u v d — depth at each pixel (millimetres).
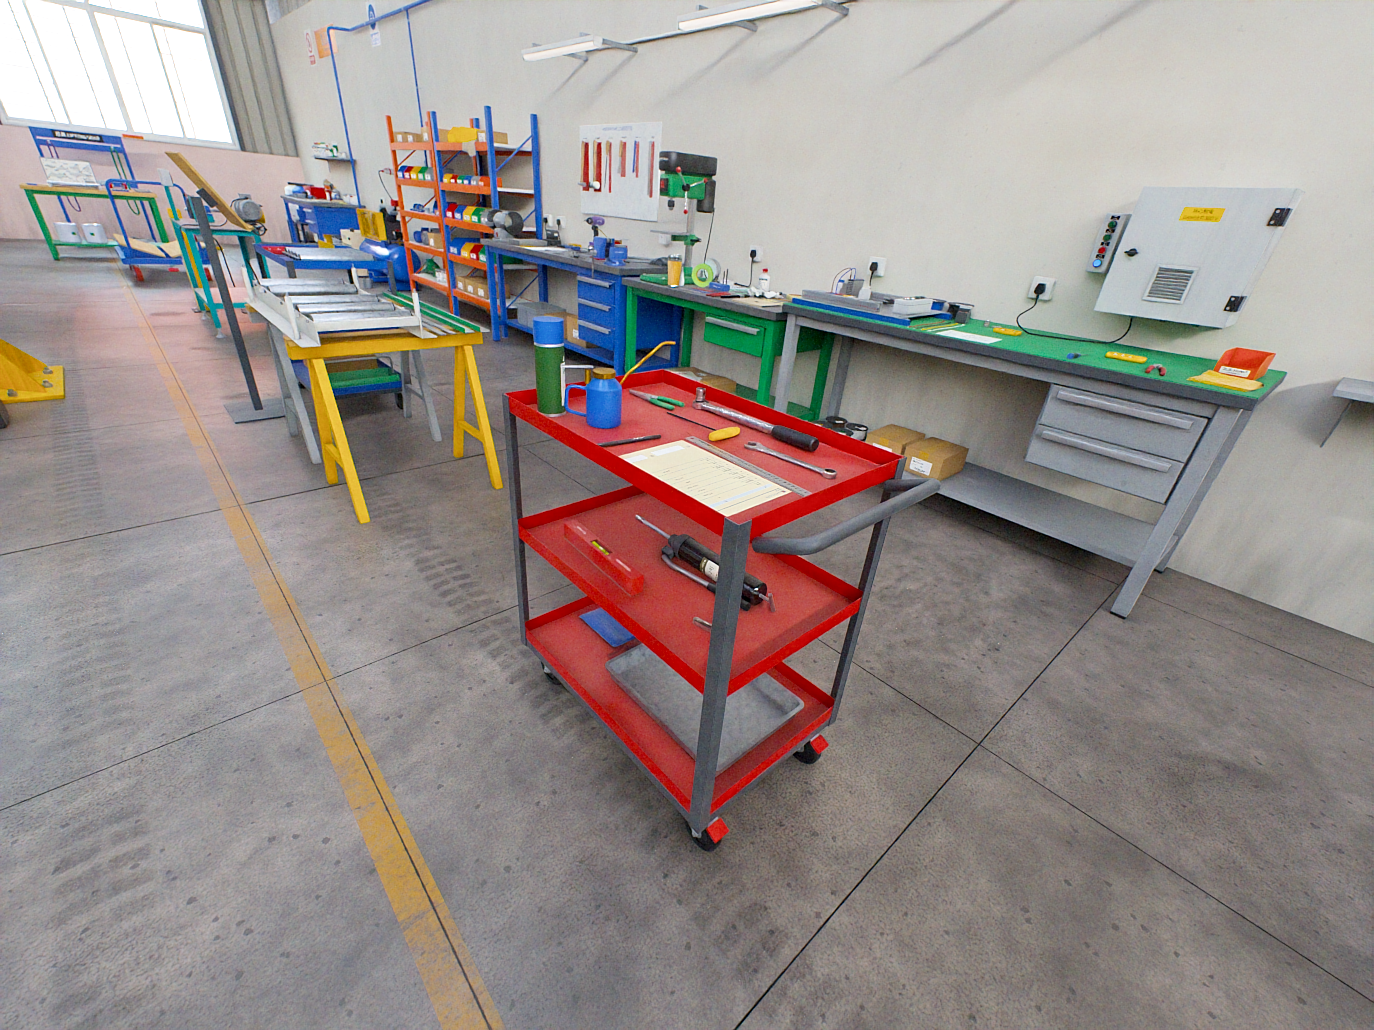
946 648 1967
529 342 5485
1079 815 1446
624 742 1342
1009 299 2726
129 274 6991
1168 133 2205
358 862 1230
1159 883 1314
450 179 5549
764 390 3168
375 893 1179
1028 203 2576
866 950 1149
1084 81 2340
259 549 2204
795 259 3511
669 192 3420
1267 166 2052
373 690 1638
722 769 1248
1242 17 2011
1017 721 1701
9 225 8709
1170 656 2017
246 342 4754
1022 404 2802
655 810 1374
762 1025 1034
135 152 9207
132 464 2742
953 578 2356
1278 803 1525
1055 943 1188
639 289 3725
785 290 3622
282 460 2889
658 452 1165
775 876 1259
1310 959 1205
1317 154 1969
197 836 1259
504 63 5172
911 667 1871
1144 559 2087
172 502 2465
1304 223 2025
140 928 1108
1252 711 1812
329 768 1417
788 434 1242
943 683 1818
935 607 2171
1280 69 1980
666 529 1561
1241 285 2013
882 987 1097
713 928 1162
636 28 3956
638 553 1446
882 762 1539
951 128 2720
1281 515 2254
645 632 1139
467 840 1283
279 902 1156
